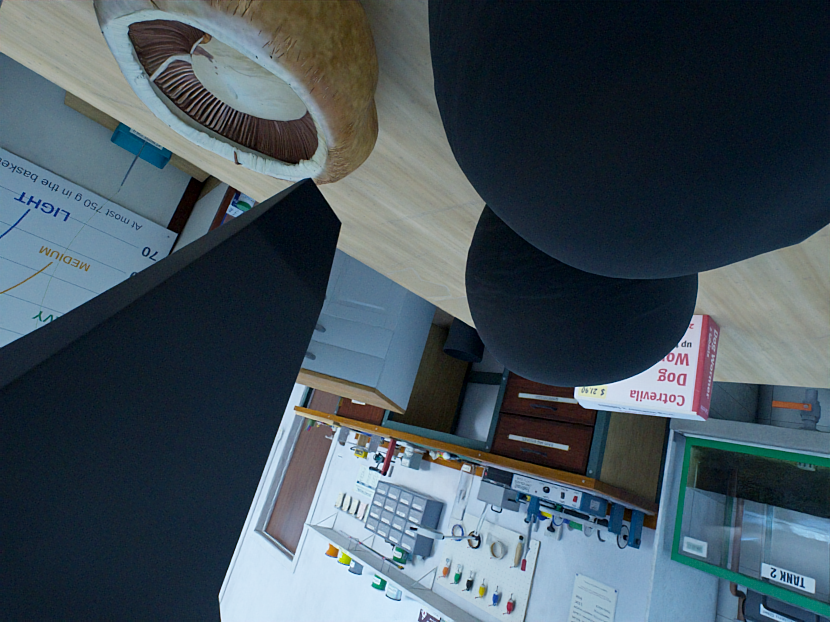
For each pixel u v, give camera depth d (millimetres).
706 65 55
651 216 69
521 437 2213
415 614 3022
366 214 301
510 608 2534
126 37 139
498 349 182
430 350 3247
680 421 1762
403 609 3106
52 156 1598
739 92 56
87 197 1640
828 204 72
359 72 143
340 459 4268
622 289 151
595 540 2403
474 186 97
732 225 71
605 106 62
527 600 2520
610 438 1985
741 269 237
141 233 1738
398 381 2303
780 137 59
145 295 51
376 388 2010
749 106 57
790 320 270
